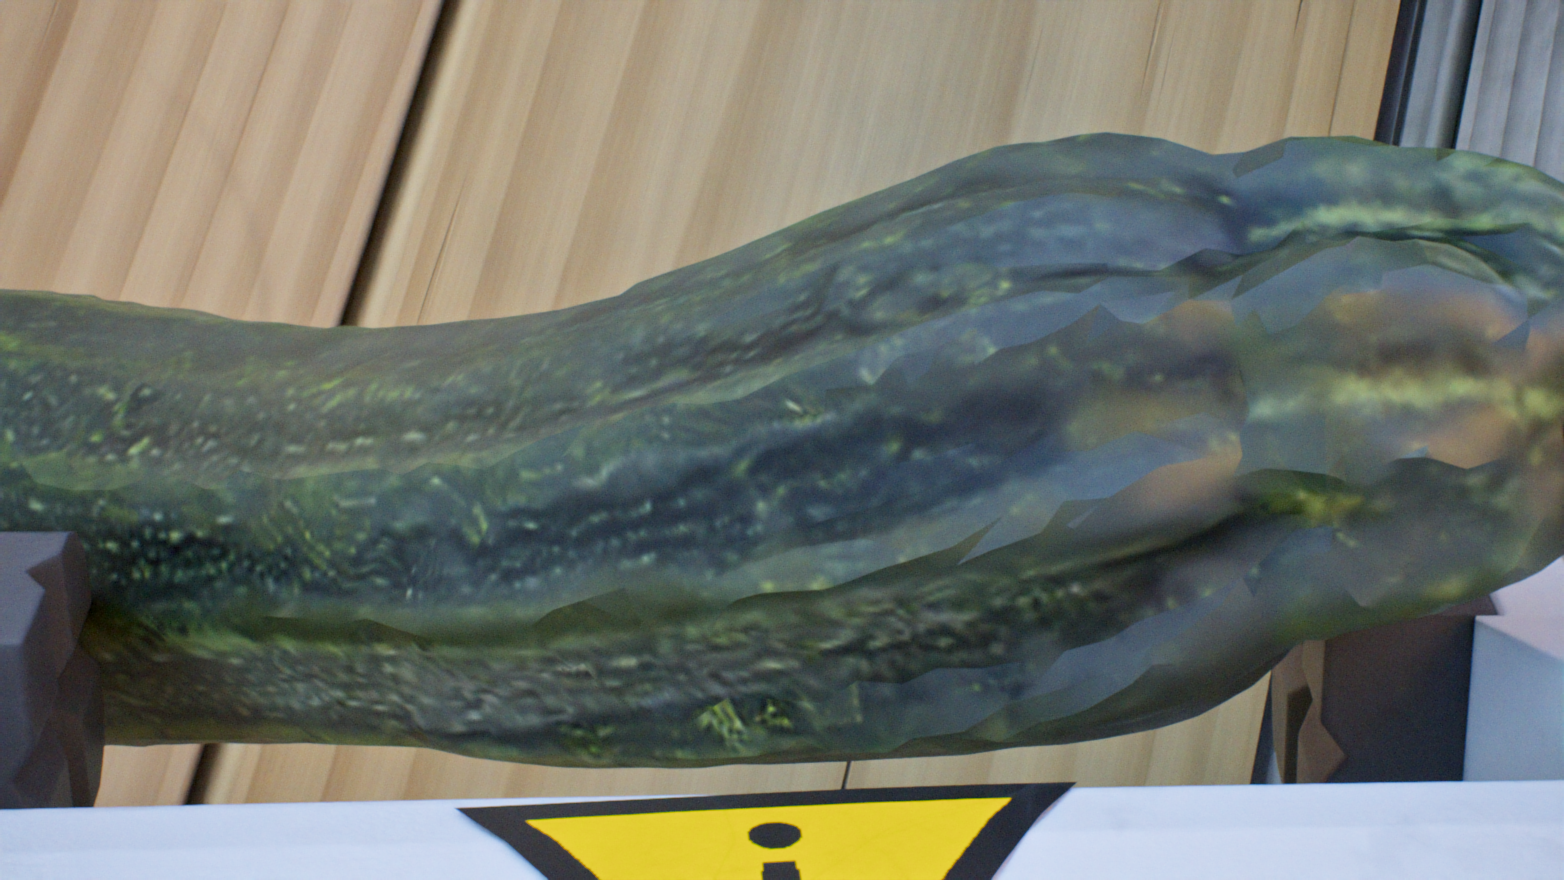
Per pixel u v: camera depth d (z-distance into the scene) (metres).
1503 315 0.165
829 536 0.169
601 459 0.176
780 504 0.171
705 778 0.491
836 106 0.530
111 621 0.203
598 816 0.150
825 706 0.175
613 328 0.182
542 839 0.147
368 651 0.189
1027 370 0.165
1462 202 0.172
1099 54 0.572
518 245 0.484
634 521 0.175
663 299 0.183
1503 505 0.166
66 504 0.205
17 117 0.435
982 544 0.165
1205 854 0.146
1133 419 0.165
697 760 0.180
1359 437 0.164
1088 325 0.164
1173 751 0.556
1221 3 0.594
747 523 0.172
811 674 0.174
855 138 0.531
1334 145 0.173
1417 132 0.620
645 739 0.182
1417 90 0.625
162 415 0.204
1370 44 0.620
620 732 0.183
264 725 0.203
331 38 0.469
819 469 0.169
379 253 0.471
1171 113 0.581
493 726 0.188
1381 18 0.623
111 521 0.202
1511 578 0.166
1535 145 0.597
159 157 0.448
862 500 0.169
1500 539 0.166
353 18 0.472
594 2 0.501
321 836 0.149
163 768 0.433
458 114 0.481
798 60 0.526
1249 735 0.569
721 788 0.493
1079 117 0.566
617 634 0.177
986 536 0.165
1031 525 0.164
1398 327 0.164
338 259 0.464
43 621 0.190
